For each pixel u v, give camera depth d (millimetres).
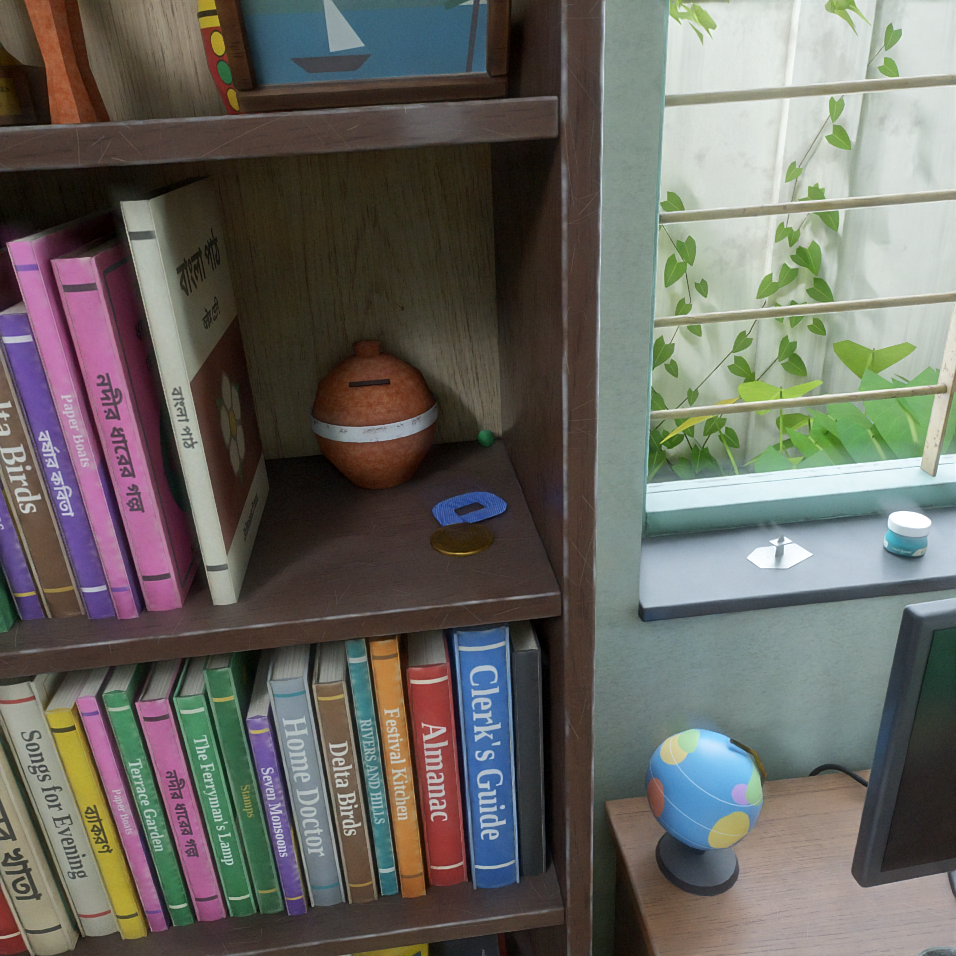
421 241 631
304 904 604
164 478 477
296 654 550
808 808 839
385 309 651
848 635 879
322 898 608
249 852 582
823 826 818
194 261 467
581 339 410
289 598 491
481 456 672
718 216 832
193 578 518
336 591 495
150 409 464
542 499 521
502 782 574
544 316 453
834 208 843
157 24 553
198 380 449
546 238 426
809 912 736
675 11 1909
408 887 609
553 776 594
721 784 703
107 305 411
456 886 620
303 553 540
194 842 572
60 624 480
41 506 455
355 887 604
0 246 468
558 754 559
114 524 457
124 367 427
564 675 504
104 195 594
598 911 1027
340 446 592
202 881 589
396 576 506
